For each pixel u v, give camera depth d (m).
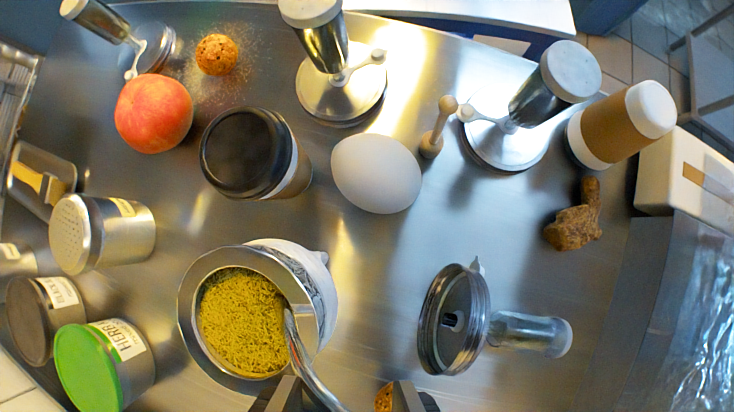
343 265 0.274
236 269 0.165
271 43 0.284
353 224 0.275
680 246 0.205
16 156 0.285
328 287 0.194
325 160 0.278
